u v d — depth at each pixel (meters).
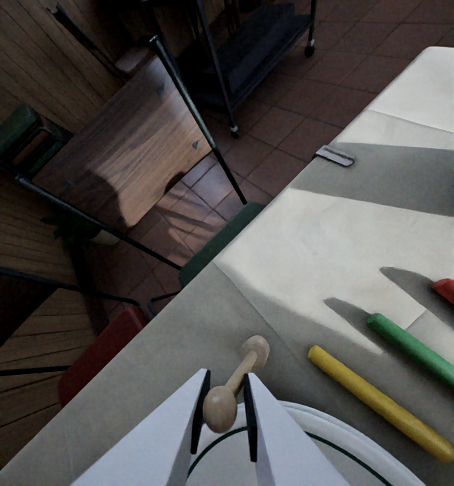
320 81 1.219
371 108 0.193
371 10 1.278
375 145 0.178
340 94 1.123
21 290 0.419
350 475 0.099
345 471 0.100
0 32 1.193
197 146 0.413
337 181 0.179
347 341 0.135
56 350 0.812
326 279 0.153
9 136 1.134
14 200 1.343
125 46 1.586
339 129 1.041
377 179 0.166
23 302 0.439
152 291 1.109
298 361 0.141
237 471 0.119
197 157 0.429
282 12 1.089
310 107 1.169
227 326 0.168
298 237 0.173
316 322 0.145
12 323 0.453
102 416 0.180
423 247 0.138
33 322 0.826
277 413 0.055
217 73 0.938
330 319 0.143
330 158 0.188
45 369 0.565
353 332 0.135
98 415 0.182
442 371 0.106
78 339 0.924
